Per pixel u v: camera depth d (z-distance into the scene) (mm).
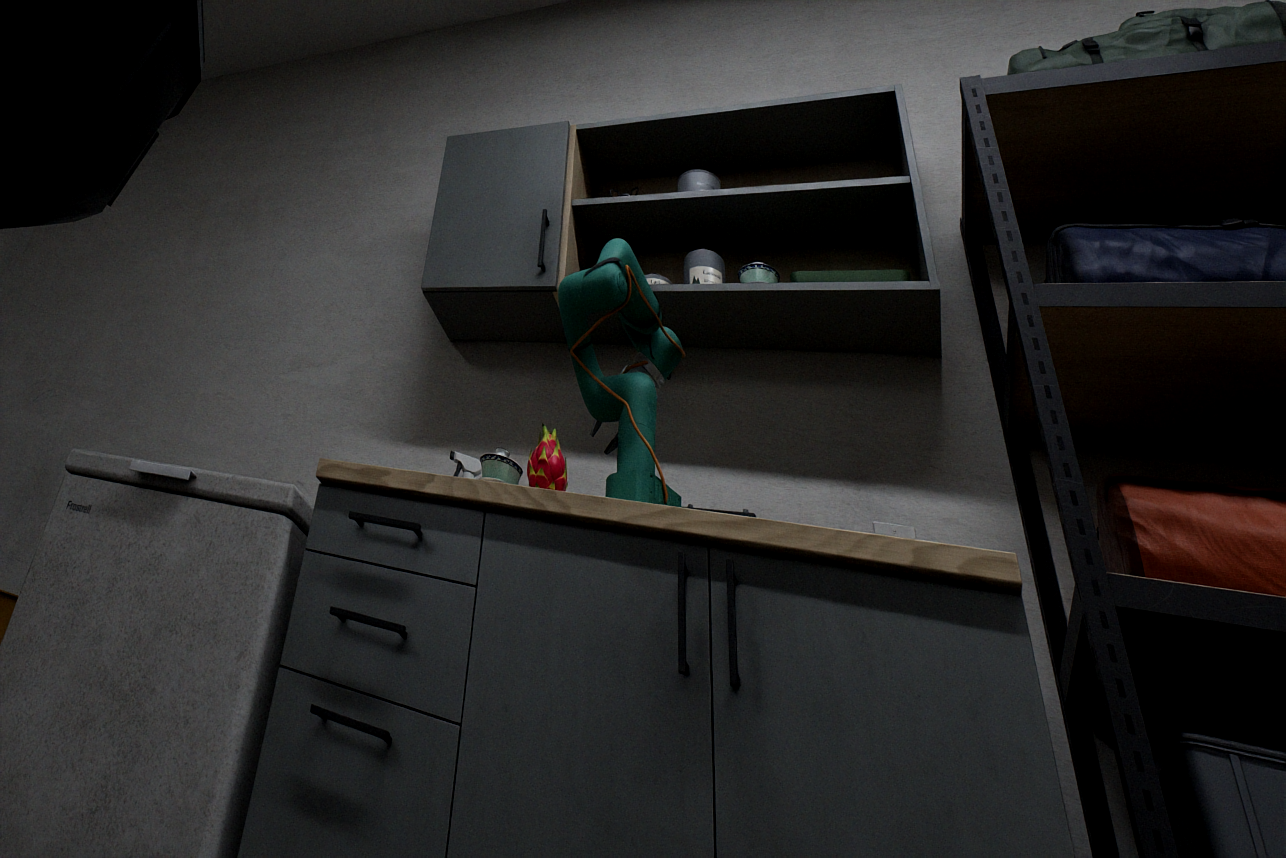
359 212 3284
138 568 2127
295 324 3132
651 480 1634
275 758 1677
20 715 2068
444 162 2811
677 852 1275
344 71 3855
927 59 2394
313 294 3169
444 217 2675
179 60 891
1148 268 1553
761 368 2168
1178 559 1328
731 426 2128
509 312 2482
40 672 2109
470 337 2657
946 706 1207
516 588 1613
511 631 1575
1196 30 1713
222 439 3008
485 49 3423
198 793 1720
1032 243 1999
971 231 2078
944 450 1866
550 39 3255
